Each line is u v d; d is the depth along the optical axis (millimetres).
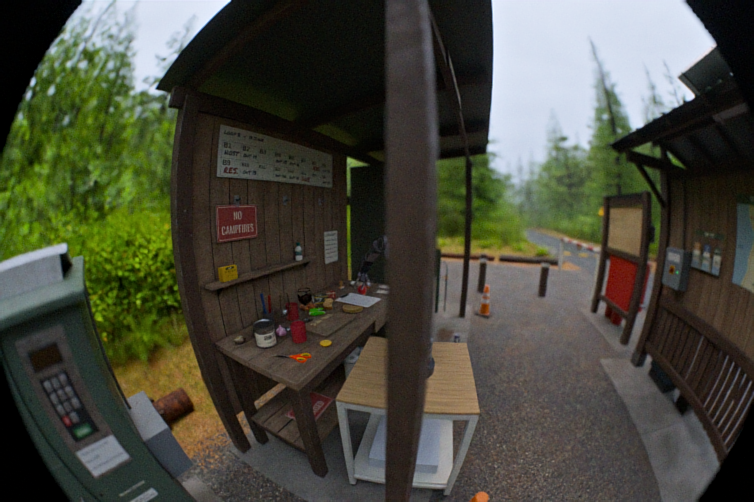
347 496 961
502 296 4430
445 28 810
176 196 840
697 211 819
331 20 709
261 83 1078
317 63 1029
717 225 549
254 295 1422
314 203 1933
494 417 1570
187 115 787
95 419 195
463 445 839
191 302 956
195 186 965
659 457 466
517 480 946
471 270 6622
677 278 1075
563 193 24585
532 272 6280
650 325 1507
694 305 847
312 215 1924
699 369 578
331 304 1696
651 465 466
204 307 1068
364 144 2608
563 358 2192
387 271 511
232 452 1127
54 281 197
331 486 1024
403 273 499
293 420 1249
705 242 733
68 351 180
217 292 1159
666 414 779
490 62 1085
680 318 1033
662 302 1362
